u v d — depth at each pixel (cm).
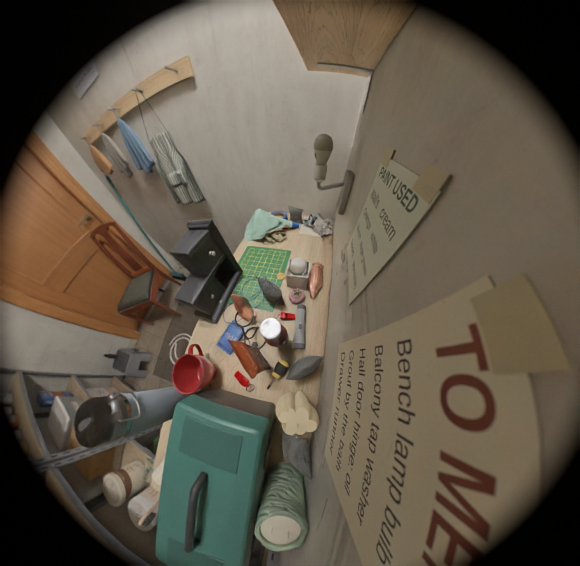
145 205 69.4
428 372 5.7
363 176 23.0
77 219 38.5
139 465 26.4
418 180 7.5
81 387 36.3
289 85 22.2
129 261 81.3
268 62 15.7
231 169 52.2
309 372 27.6
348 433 11.7
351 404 13.5
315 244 58.4
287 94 24.8
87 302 57.0
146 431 44.4
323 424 21.7
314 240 59.8
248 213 77.2
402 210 10.1
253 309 41.8
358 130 27.9
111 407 8.7
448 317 5.2
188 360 28.1
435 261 6.8
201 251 29.7
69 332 40.5
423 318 7.0
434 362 5.5
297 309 40.7
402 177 9.6
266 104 27.9
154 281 94.9
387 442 6.4
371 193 17.8
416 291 8.4
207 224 28.2
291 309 42.9
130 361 76.2
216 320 38.4
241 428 15.8
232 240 101.9
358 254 22.2
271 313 42.0
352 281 23.6
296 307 43.3
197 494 8.2
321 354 36.6
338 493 8.1
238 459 13.2
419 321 7.3
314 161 46.7
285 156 46.1
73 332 43.4
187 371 27.8
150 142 31.3
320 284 45.5
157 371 92.6
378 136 14.8
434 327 6.0
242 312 32.0
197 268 31.0
